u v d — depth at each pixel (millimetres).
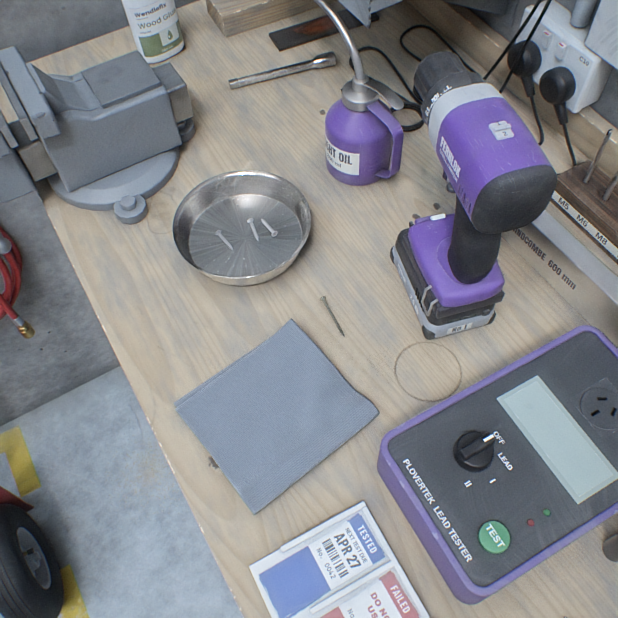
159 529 1426
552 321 654
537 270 685
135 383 630
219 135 811
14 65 665
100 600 1352
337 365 634
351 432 584
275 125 818
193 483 575
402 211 737
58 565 1392
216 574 1373
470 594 475
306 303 674
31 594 1169
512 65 756
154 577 1373
